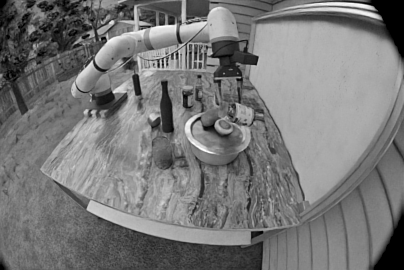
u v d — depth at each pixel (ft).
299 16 1.249
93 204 2.809
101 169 1.740
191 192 1.568
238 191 1.564
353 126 0.712
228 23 1.162
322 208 0.862
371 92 0.416
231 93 3.621
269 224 1.207
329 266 0.565
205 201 1.481
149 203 1.442
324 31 0.842
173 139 2.237
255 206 1.398
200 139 1.765
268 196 1.477
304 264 1.066
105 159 1.881
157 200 1.477
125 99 3.326
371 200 0.435
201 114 2.107
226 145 1.691
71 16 17.001
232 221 1.288
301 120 1.701
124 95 3.362
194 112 2.837
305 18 1.135
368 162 0.417
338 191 0.727
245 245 2.479
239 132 1.880
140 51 1.963
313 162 1.357
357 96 0.615
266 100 3.194
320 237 1.080
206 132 1.868
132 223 2.613
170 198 1.504
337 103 0.948
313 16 0.925
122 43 1.467
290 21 1.559
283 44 2.079
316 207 0.980
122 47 1.491
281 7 2.442
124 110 2.914
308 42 1.280
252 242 2.208
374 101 0.391
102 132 2.347
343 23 0.463
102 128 2.437
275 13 1.839
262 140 2.243
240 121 1.617
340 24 0.520
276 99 2.616
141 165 1.840
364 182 0.636
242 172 1.771
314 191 1.204
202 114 2.107
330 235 0.894
